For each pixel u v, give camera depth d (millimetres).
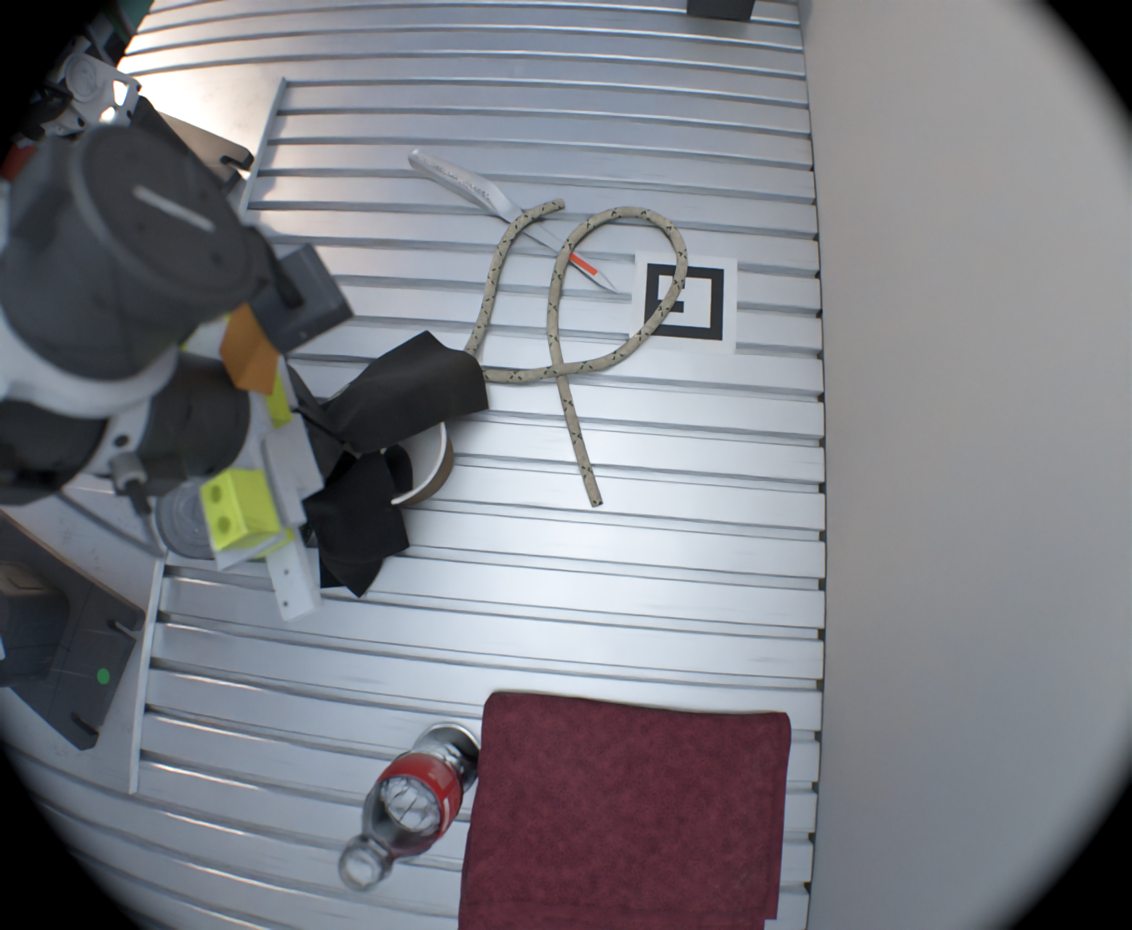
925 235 315
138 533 430
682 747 384
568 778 384
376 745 405
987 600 242
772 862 375
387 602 439
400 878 383
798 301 476
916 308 324
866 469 376
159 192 142
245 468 248
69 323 133
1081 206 194
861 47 401
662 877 368
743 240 489
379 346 472
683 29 544
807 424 453
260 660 418
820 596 423
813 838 546
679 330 471
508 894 366
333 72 539
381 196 504
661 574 441
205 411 226
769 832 380
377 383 395
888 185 362
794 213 495
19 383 131
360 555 395
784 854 383
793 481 446
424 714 409
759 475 444
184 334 160
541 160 509
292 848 387
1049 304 215
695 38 544
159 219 138
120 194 128
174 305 138
